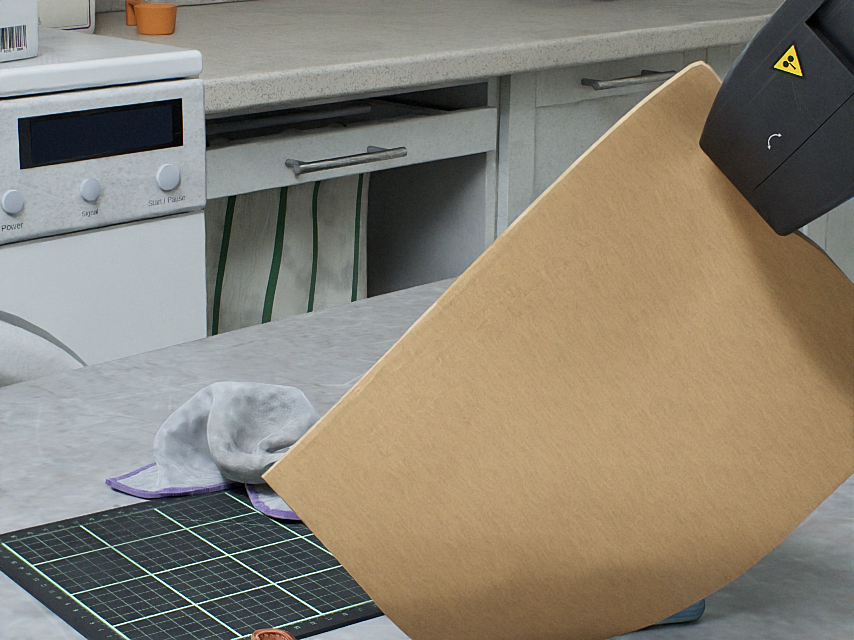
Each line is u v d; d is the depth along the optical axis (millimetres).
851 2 789
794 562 1079
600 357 885
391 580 856
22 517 1133
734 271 893
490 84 2345
